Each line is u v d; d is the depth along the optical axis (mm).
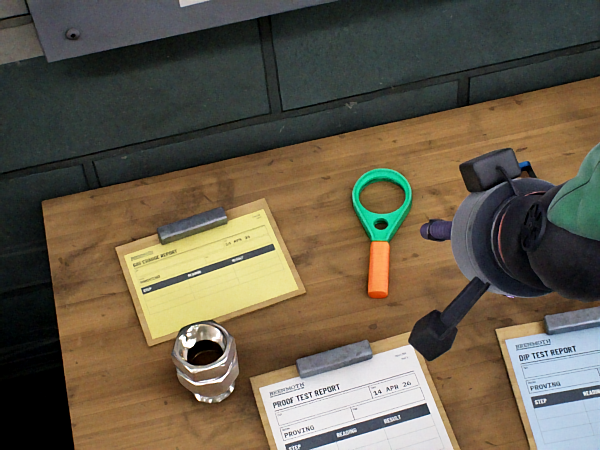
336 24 1211
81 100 1212
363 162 1312
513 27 1271
